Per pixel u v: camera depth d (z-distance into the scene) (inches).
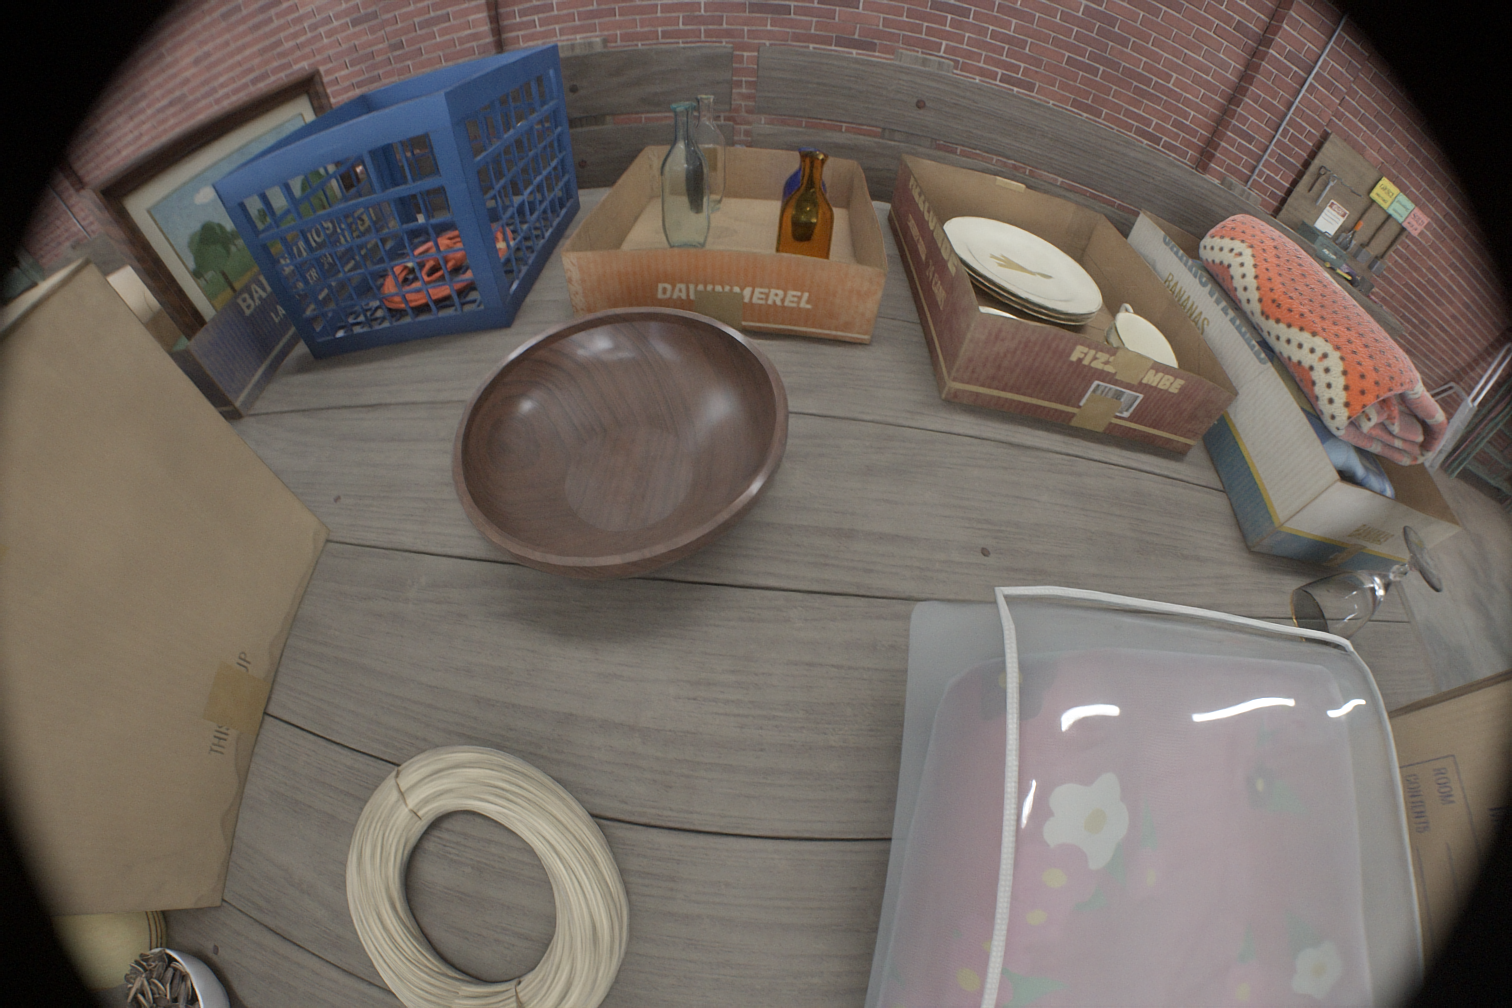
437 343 19.51
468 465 12.64
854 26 57.46
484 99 12.67
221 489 9.25
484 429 13.66
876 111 22.54
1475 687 6.30
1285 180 52.64
